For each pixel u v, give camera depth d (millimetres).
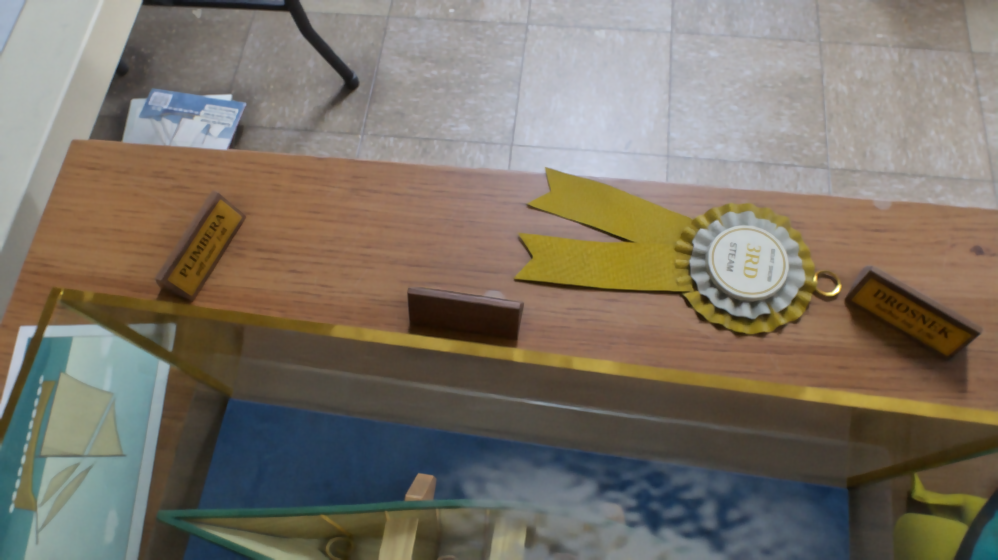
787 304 402
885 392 383
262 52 1512
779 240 416
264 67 1496
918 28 1442
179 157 466
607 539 202
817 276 410
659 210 431
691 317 405
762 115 1384
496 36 1492
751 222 419
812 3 1480
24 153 536
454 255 428
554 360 223
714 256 409
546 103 1422
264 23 1542
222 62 1508
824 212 425
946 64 1405
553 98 1426
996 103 1366
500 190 443
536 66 1457
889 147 1342
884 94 1387
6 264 513
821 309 403
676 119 1391
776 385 216
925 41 1429
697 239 419
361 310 418
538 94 1431
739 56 1439
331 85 1469
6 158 535
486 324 398
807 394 215
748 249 409
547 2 1519
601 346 402
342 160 458
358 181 451
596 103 1415
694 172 1345
